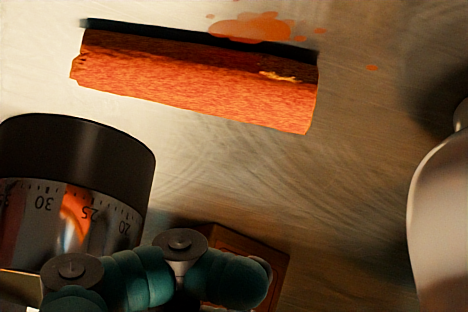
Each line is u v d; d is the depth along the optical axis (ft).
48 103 1.227
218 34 0.976
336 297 1.917
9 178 1.235
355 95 1.066
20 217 1.203
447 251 0.917
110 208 1.238
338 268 1.720
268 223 1.541
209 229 1.578
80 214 1.212
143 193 1.301
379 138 1.164
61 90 1.182
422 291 0.967
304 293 1.927
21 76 1.161
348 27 0.931
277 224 1.539
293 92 0.969
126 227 1.258
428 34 0.918
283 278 1.674
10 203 1.216
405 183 1.287
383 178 1.283
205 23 0.969
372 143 1.181
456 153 0.932
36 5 0.989
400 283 1.749
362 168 1.262
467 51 0.935
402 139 1.155
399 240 1.517
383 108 1.085
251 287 0.653
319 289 1.879
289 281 1.858
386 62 0.984
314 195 1.386
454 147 0.940
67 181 1.220
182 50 0.981
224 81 0.971
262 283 0.658
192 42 1.012
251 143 1.243
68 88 1.173
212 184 1.412
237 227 1.587
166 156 1.335
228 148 1.272
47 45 1.072
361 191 1.341
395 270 1.676
